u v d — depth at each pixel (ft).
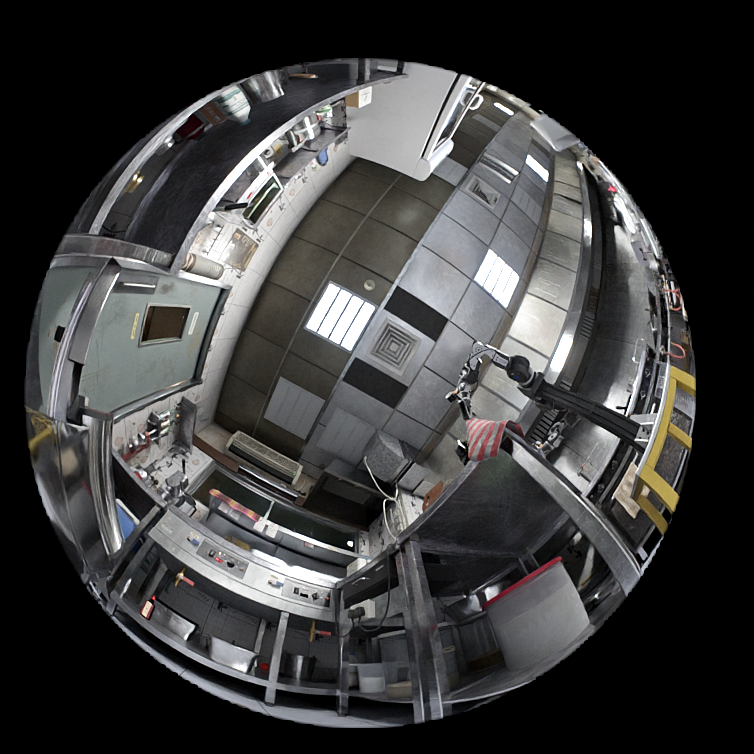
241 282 5.135
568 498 0.775
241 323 6.558
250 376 7.345
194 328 4.396
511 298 6.428
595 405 1.333
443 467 7.728
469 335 6.949
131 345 2.392
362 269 6.316
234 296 5.230
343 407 7.710
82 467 0.306
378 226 5.822
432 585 2.079
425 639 0.832
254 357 7.135
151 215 0.938
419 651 0.781
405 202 5.460
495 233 5.620
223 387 7.453
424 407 7.718
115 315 1.654
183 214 1.060
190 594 1.929
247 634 1.812
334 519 6.972
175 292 3.036
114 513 0.615
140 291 2.035
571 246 4.271
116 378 2.195
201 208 1.077
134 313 2.140
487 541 2.394
